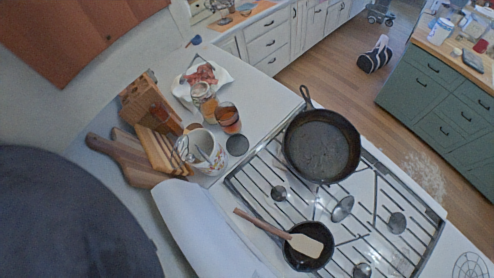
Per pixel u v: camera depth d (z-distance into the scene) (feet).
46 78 0.378
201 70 2.578
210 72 2.678
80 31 0.388
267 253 1.476
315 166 1.702
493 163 2.128
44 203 0.319
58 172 0.448
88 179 0.600
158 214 1.173
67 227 0.348
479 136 2.279
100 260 0.373
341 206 1.535
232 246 1.108
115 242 0.495
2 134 0.329
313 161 1.732
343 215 1.488
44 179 0.367
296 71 6.500
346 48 6.763
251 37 4.117
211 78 2.660
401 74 3.548
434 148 3.703
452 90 2.486
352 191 1.627
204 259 0.856
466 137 2.612
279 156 2.004
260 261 1.185
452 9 2.207
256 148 1.945
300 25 5.095
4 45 0.231
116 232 0.542
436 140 3.535
